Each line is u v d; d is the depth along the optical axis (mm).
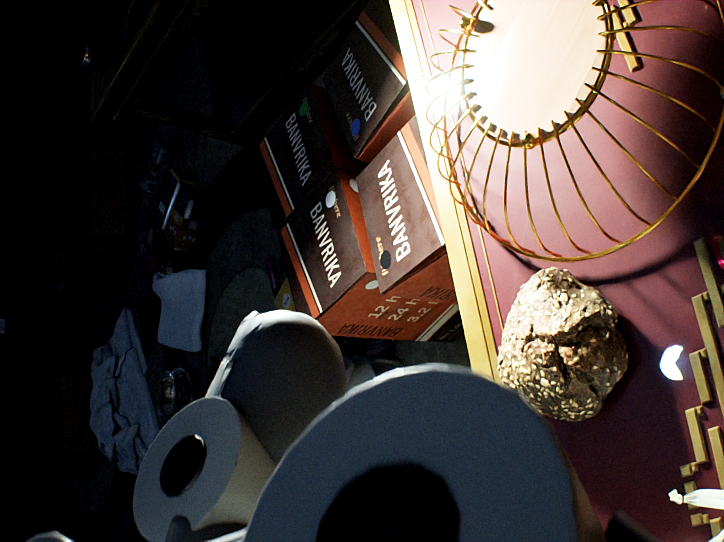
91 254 2901
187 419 102
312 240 1040
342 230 984
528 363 473
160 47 1500
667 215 433
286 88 1803
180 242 2245
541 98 453
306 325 110
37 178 4267
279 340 105
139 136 2970
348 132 996
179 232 2227
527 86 463
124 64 1501
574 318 458
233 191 2142
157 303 2564
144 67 1555
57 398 3276
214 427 96
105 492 2928
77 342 3050
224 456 90
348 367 1330
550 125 445
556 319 465
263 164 1179
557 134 437
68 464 2997
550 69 448
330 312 1008
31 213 3092
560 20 444
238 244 2076
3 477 3790
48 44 4636
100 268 2984
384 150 912
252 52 1934
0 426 4530
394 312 1091
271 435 97
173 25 1442
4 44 3712
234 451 90
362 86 970
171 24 1441
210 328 2172
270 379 101
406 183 864
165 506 90
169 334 2392
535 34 461
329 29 1608
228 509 86
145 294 2503
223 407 98
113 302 3015
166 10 1397
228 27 2077
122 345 2756
